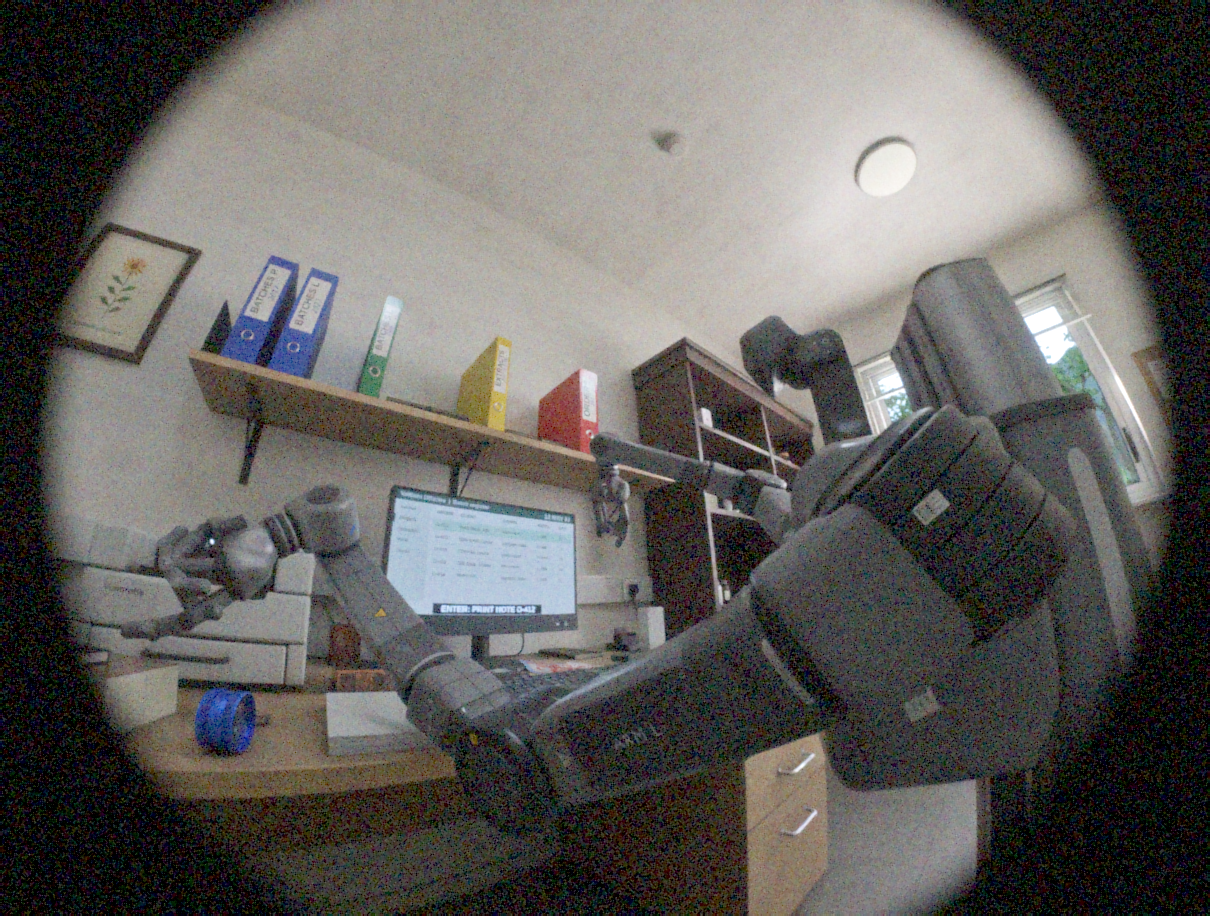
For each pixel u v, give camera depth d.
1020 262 1.654
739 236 1.914
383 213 1.308
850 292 2.269
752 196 1.675
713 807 0.662
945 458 0.144
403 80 1.091
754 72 1.126
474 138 1.367
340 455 1.003
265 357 0.760
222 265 0.871
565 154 1.477
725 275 2.190
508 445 1.087
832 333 0.436
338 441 1.009
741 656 0.184
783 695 0.166
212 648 0.416
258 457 0.850
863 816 0.991
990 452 0.141
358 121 1.203
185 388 0.753
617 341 2.023
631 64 1.124
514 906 0.731
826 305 2.403
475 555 0.944
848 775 0.236
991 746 0.188
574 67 1.129
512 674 0.734
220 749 0.242
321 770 0.262
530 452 1.143
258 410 0.795
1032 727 0.176
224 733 0.234
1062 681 0.191
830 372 0.438
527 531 1.064
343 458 1.006
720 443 1.834
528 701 0.301
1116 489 0.200
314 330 0.778
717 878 0.594
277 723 0.341
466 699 0.312
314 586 0.829
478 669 0.361
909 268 2.019
